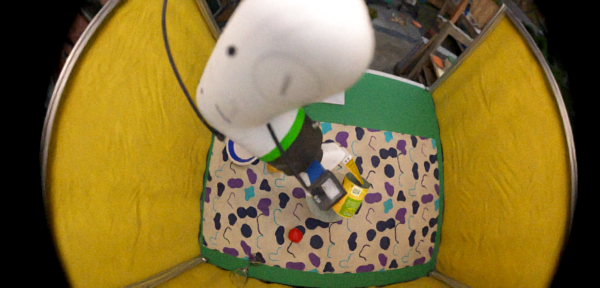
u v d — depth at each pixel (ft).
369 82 2.645
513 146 0.747
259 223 2.163
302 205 2.219
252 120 0.466
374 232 2.120
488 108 1.168
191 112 1.863
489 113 1.164
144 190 1.068
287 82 0.271
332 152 0.935
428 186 2.241
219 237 2.103
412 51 4.019
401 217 2.153
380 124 2.469
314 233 2.135
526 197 0.470
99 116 0.415
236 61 0.262
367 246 2.077
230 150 2.181
